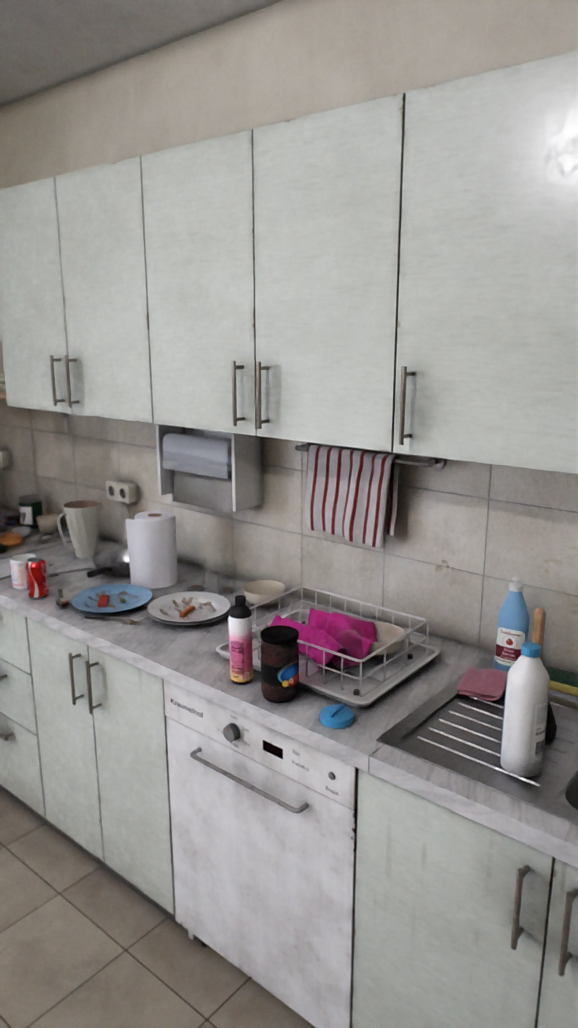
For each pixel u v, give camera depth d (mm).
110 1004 1878
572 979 1227
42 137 2661
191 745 1802
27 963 2000
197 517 2506
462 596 1888
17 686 2357
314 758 1523
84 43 2177
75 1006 1872
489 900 1307
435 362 1448
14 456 3227
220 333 1815
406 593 2000
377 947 1514
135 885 2110
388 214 1453
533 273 1291
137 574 2324
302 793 1573
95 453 2824
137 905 2203
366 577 2080
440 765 1366
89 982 1941
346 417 1614
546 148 1238
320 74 1866
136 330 2020
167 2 1907
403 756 1400
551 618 1742
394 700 1614
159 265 1911
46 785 2357
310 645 1651
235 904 1809
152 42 2169
